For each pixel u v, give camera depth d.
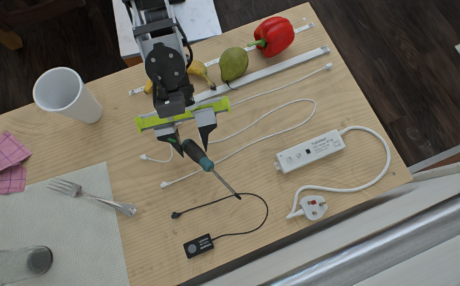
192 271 0.560
